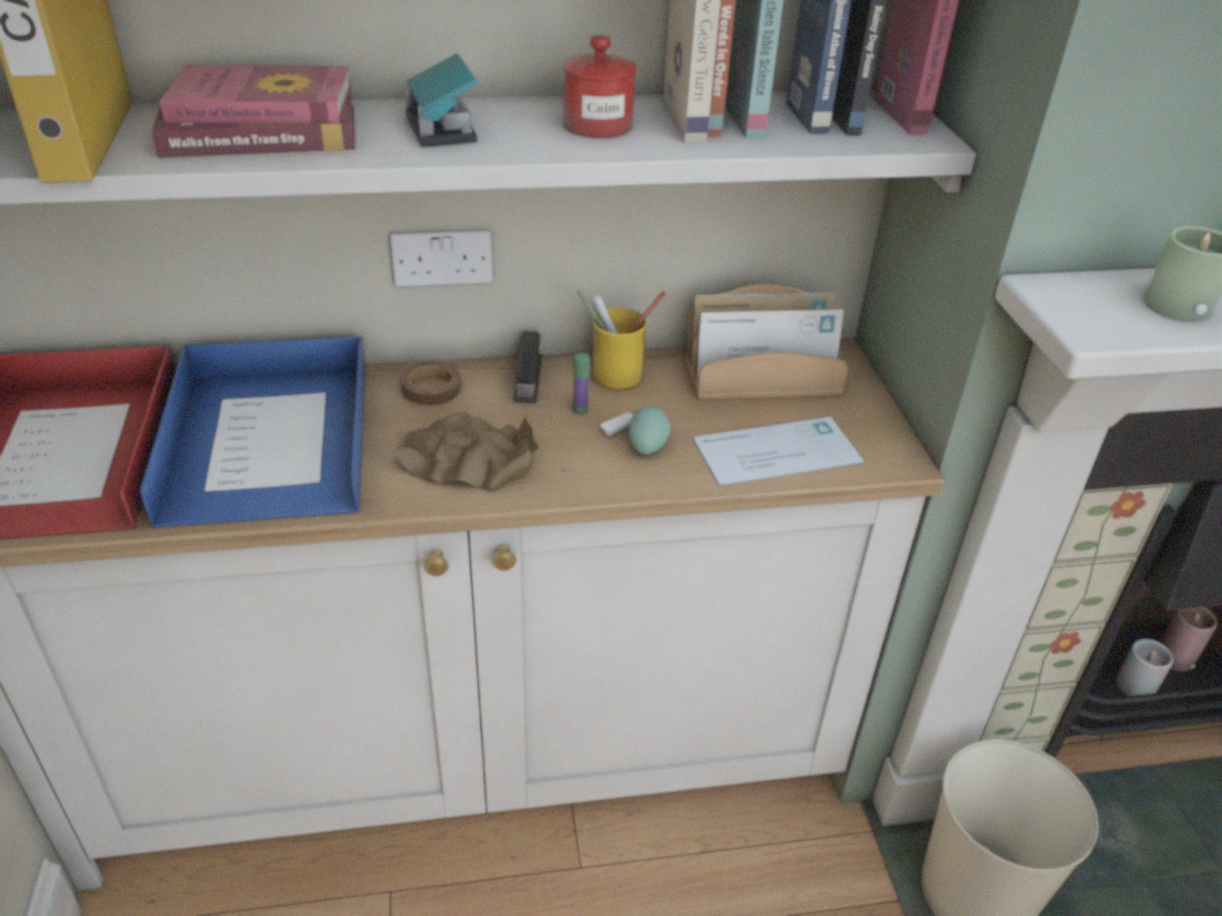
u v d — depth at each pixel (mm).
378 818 1806
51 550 1301
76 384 1563
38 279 1478
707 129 1301
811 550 1570
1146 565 1653
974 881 1675
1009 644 1682
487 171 1233
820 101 1321
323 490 1395
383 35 1348
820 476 1464
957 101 1363
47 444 1450
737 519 1495
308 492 1391
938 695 1739
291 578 1443
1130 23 1117
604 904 1817
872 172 1312
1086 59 1134
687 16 1249
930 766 1870
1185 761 2092
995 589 1591
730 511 1483
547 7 1358
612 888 1841
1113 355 1153
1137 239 1292
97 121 1190
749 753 1872
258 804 1743
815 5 1298
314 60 1354
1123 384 1289
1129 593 1691
